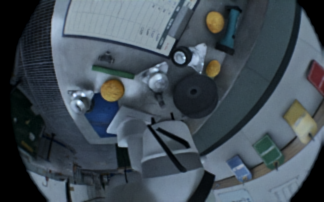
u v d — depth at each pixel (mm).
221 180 294
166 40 218
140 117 367
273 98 184
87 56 161
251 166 206
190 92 297
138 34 182
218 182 302
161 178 59
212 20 191
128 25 158
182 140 88
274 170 112
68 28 88
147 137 116
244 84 291
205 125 466
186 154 79
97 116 286
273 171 113
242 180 195
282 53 133
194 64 245
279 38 126
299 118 78
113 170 4533
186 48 219
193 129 515
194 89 296
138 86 285
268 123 193
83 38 127
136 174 210
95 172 4141
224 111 373
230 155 308
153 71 233
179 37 214
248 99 275
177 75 317
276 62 163
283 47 123
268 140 162
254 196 119
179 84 335
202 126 485
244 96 291
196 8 178
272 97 188
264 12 127
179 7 163
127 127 317
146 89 305
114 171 4873
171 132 112
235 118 321
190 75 340
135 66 239
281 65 147
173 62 253
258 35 195
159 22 179
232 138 319
